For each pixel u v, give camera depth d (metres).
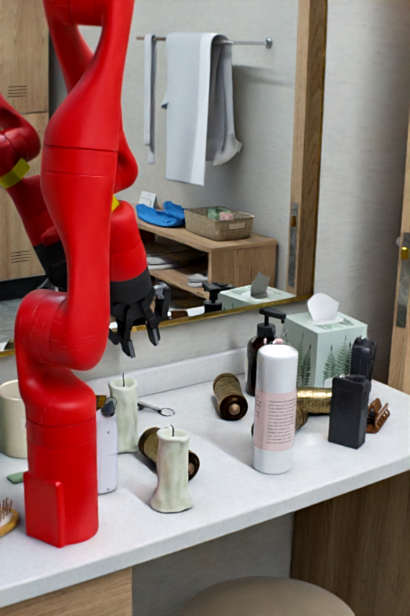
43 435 1.195
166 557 1.901
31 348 1.171
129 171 1.350
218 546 1.978
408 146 1.737
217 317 1.813
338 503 1.953
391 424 1.648
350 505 1.922
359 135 1.903
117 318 1.511
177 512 1.337
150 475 1.444
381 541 1.860
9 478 1.405
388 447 1.558
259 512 1.363
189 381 1.794
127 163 1.339
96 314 1.161
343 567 1.969
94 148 1.113
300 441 1.574
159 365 1.756
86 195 1.122
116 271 1.436
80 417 1.197
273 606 1.645
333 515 1.972
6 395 1.517
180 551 1.919
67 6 1.090
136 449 1.517
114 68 1.108
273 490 1.407
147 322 1.568
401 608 1.838
